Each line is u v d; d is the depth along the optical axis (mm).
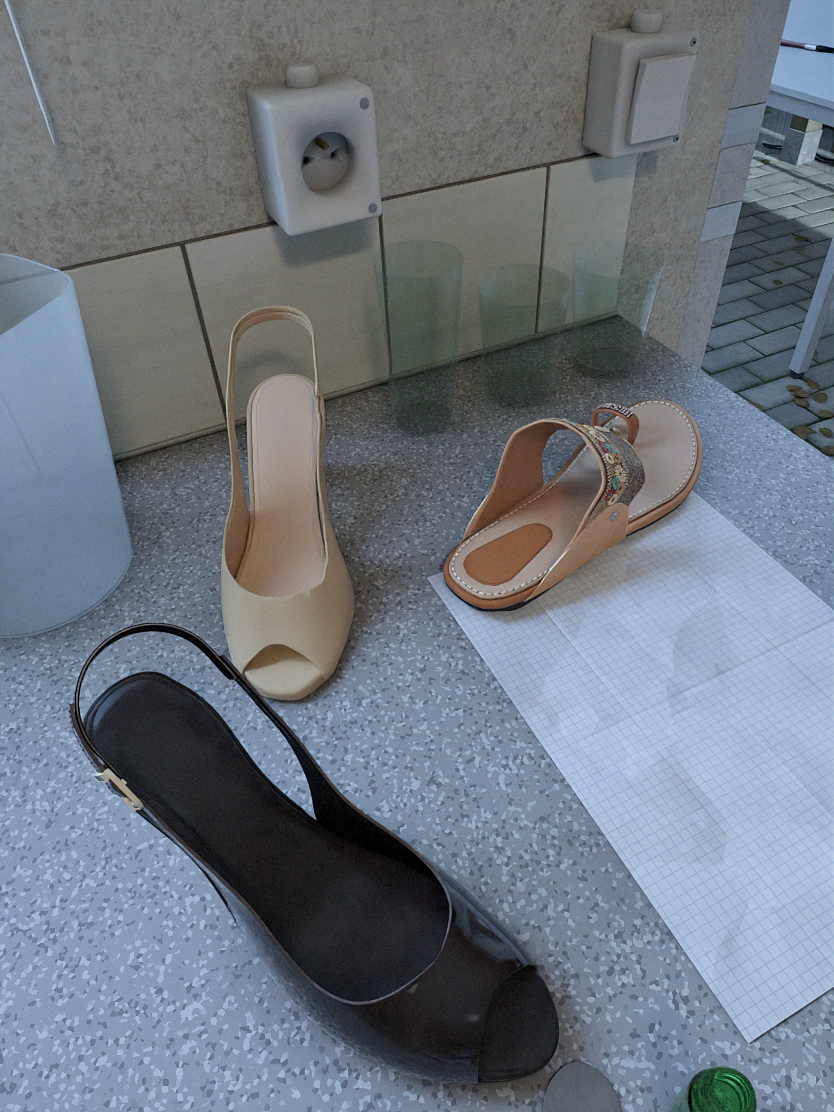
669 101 572
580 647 452
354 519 543
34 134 453
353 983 317
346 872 344
